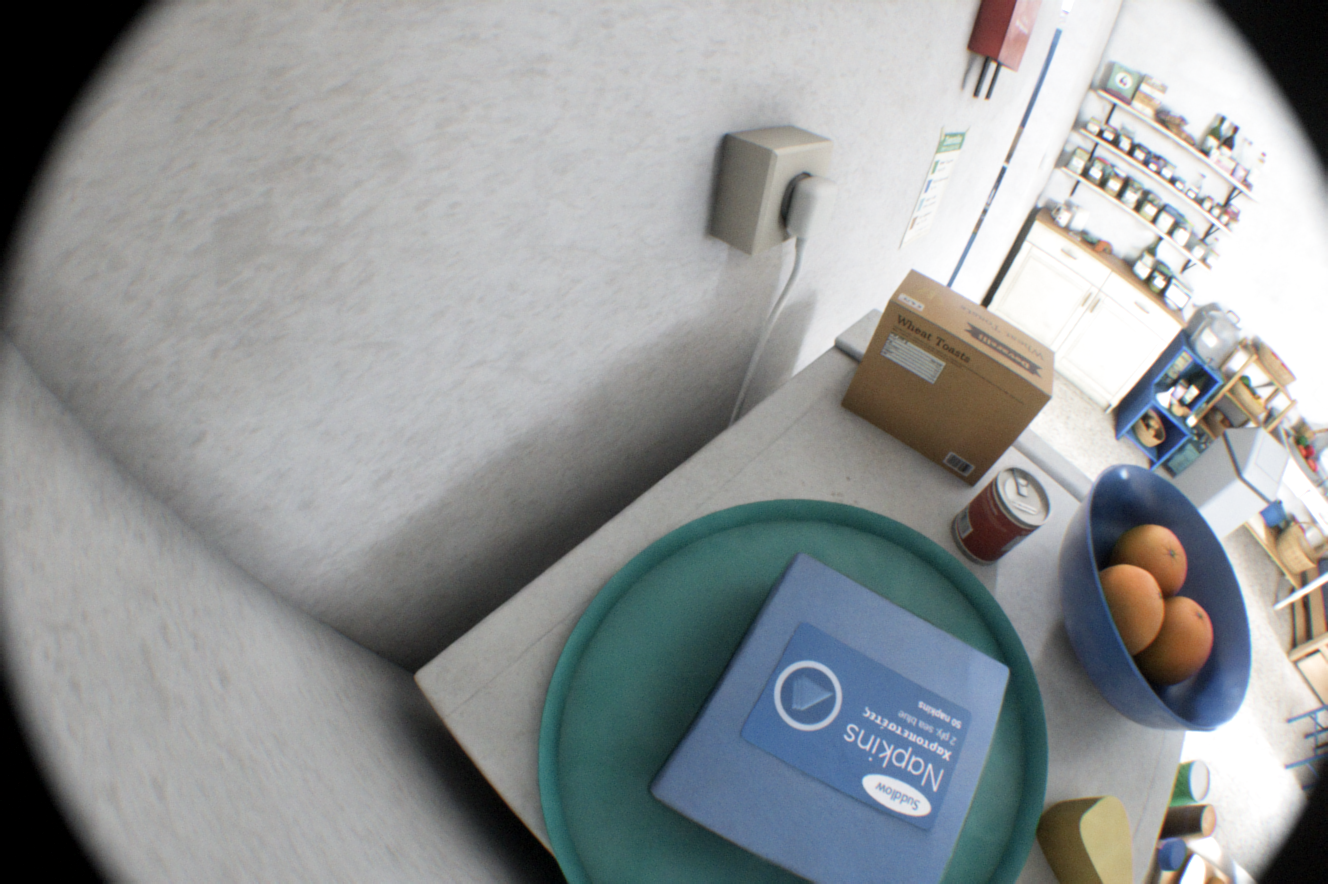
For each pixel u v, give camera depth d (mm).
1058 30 1716
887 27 290
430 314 211
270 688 149
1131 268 2023
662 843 221
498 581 425
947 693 227
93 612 68
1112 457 2205
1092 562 251
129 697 67
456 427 272
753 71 244
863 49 294
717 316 422
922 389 369
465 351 243
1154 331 1921
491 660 278
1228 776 1059
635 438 454
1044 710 274
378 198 153
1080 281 2153
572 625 298
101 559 82
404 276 186
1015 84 629
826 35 257
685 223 307
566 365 315
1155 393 2022
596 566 324
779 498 370
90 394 92
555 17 146
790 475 384
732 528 348
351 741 188
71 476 79
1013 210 1684
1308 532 1513
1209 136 1186
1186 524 298
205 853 57
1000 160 890
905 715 219
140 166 71
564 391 331
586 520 486
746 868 214
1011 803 232
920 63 364
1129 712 221
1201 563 284
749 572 328
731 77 237
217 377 139
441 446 272
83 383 88
